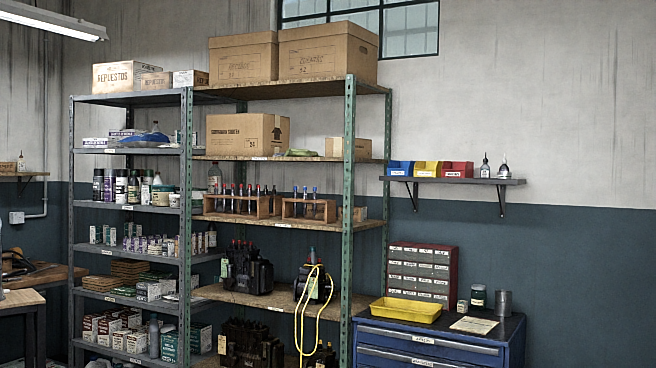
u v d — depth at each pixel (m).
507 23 2.391
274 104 3.007
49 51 3.824
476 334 2.050
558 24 2.289
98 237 3.247
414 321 2.202
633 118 2.159
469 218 2.489
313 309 2.439
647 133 2.137
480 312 2.368
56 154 3.901
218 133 2.712
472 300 2.381
